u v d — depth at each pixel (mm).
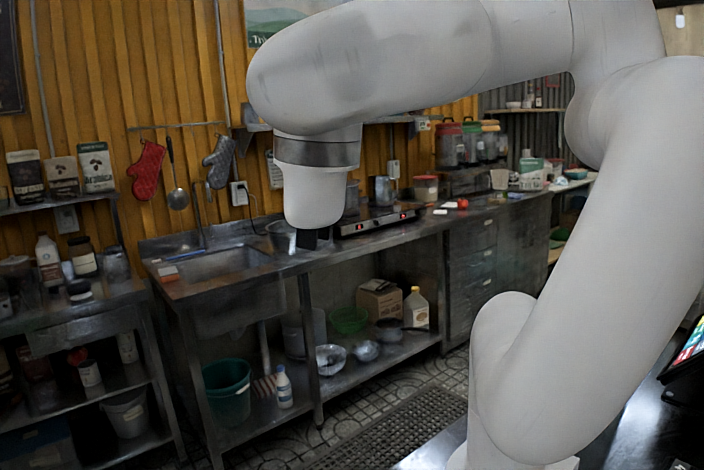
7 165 1373
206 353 2139
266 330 2344
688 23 4381
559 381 218
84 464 1461
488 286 2513
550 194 2807
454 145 2700
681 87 178
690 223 181
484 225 2381
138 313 1478
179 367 2057
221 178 1973
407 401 2025
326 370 1954
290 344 2174
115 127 1726
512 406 237
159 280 1539
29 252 1571
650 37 250
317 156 319
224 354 2204
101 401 1599
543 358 222
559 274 218
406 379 2218
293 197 335
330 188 341
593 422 222
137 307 1473
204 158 1917
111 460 1489
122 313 1420
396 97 253
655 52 254
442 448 557
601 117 235
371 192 2279
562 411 221
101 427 1683
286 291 2385
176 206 1867
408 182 2868
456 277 2294
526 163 2781
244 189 2088
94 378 1505
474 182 3273
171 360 1953
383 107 259
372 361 2114
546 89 3854
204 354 2132
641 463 482
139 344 1821
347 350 2236
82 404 1388
